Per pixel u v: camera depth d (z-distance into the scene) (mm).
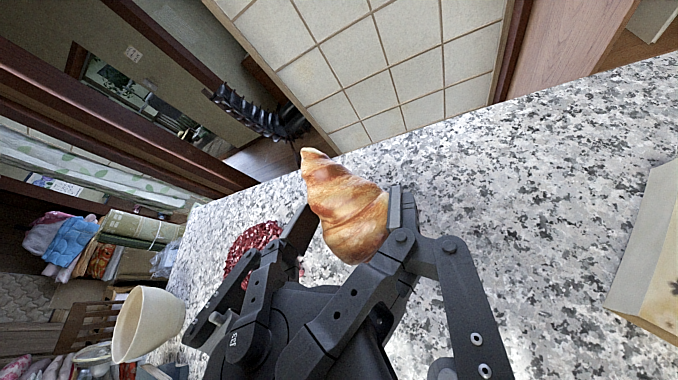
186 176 1243
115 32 1160
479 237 213
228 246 435
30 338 1254
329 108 867
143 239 1645
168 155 1013
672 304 96
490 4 504
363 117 926
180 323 389
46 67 575
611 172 171
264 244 354
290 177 432
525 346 153
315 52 637
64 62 1259
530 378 141
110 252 1737
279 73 698
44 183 1807
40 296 1466
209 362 64
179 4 1425
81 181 915
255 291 78
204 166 1175
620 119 184
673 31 306
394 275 64
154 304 347
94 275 1607
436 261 61
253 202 461
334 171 122
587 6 319
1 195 1314
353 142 1095
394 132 1031
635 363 111
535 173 210
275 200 422
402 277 80
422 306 210
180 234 1935
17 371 965
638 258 128
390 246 74
